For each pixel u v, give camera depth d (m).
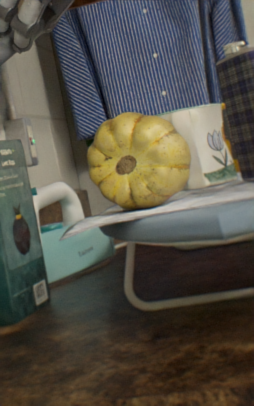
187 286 0.847
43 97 1.864
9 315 0.818
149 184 0.632
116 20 1.829
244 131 0.746
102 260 1.153
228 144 1.031
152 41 1.800
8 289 0.821
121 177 0.648
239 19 1.741
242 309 0.682
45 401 0.519
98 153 0.658
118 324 0.719
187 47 1.767
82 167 2.037
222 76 0.780
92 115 1.814
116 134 0.646
